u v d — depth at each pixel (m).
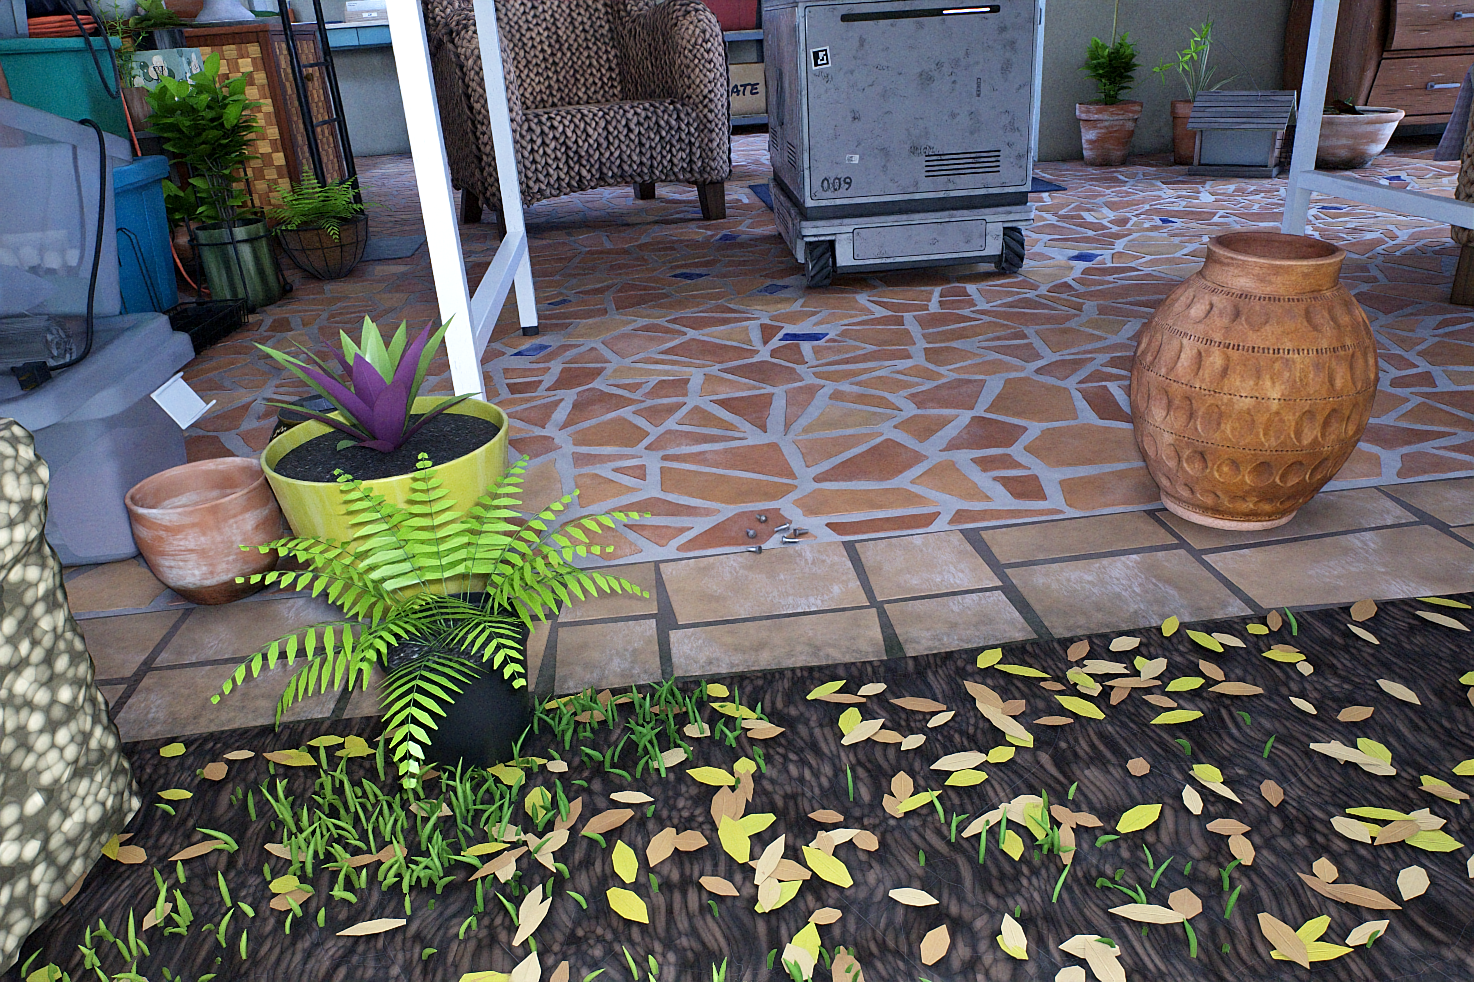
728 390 1.795
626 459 1.538
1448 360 1.718
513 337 2.193
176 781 0.915
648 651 1.062
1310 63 2.155
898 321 2.127
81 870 0.809
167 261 2.616
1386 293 2.110
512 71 2.921
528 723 0.933
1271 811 0.801
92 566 1.320
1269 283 1.103
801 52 2.187
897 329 2.075
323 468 1.136
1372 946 0.682
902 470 1.439
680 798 0.857
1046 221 3.006
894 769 0.874
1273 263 1.092
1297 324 1.089
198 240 2.522
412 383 1.152
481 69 2.865
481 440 1.182
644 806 0.851
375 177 5.013
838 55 2.192
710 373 1.892
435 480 0.934
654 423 1.668
